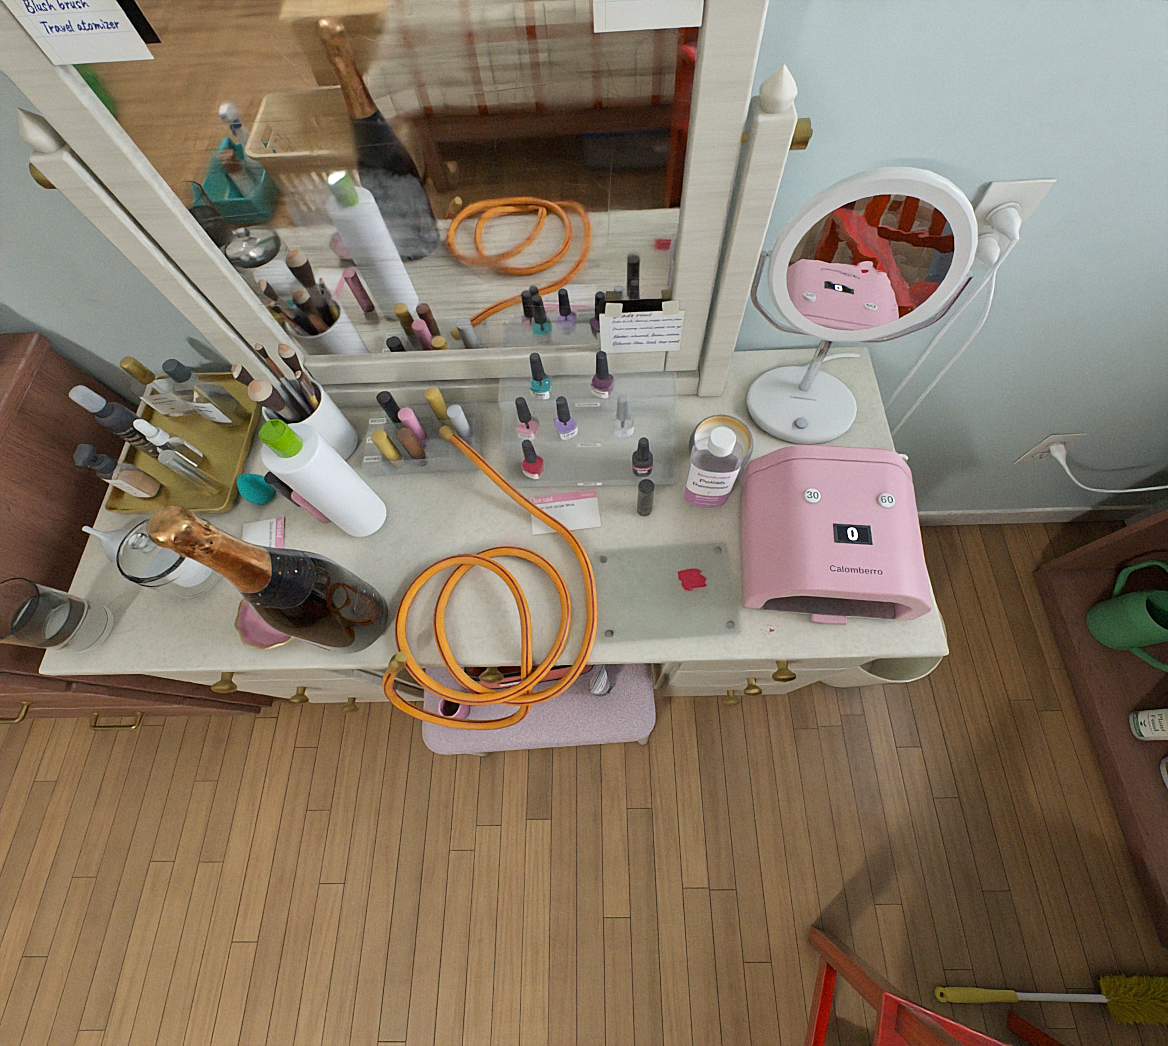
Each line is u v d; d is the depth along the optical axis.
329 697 1.137
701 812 1.258
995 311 0.787
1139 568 1.235
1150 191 0.620
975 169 0.594
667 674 1.016
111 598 0.718
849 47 0.489
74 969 1.190
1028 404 1.000
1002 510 1.434
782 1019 1.106
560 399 0.677
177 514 0.404
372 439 0.709
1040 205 0.634
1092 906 1.157
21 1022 1.157
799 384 0.782
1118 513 1.449
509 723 0.727
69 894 1.247
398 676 1.023
